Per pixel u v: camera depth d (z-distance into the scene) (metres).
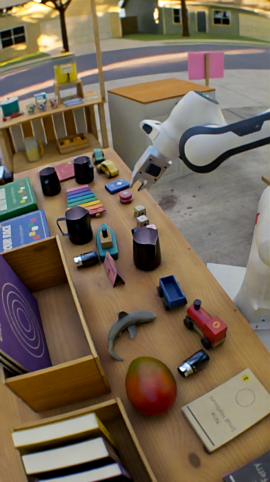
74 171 1.363
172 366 0.717
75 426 0.397
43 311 0.856
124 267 0.986
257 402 0.596
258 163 2.968
